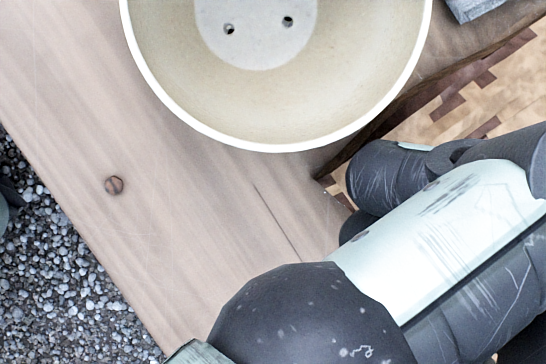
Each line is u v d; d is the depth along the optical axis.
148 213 0.306
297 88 0.282
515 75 0.295
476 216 0.072
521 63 0.295
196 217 0.309
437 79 0.301
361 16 0.274
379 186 0.127
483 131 0.302
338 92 0.266
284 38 0.296
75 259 1.164
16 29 0.286
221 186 0.309
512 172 0.075
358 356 0.063
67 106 0.294
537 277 0.072
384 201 0.128
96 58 0.292
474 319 0.069
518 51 0.296
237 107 0.268
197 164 0.305
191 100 0.250
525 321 0.074
